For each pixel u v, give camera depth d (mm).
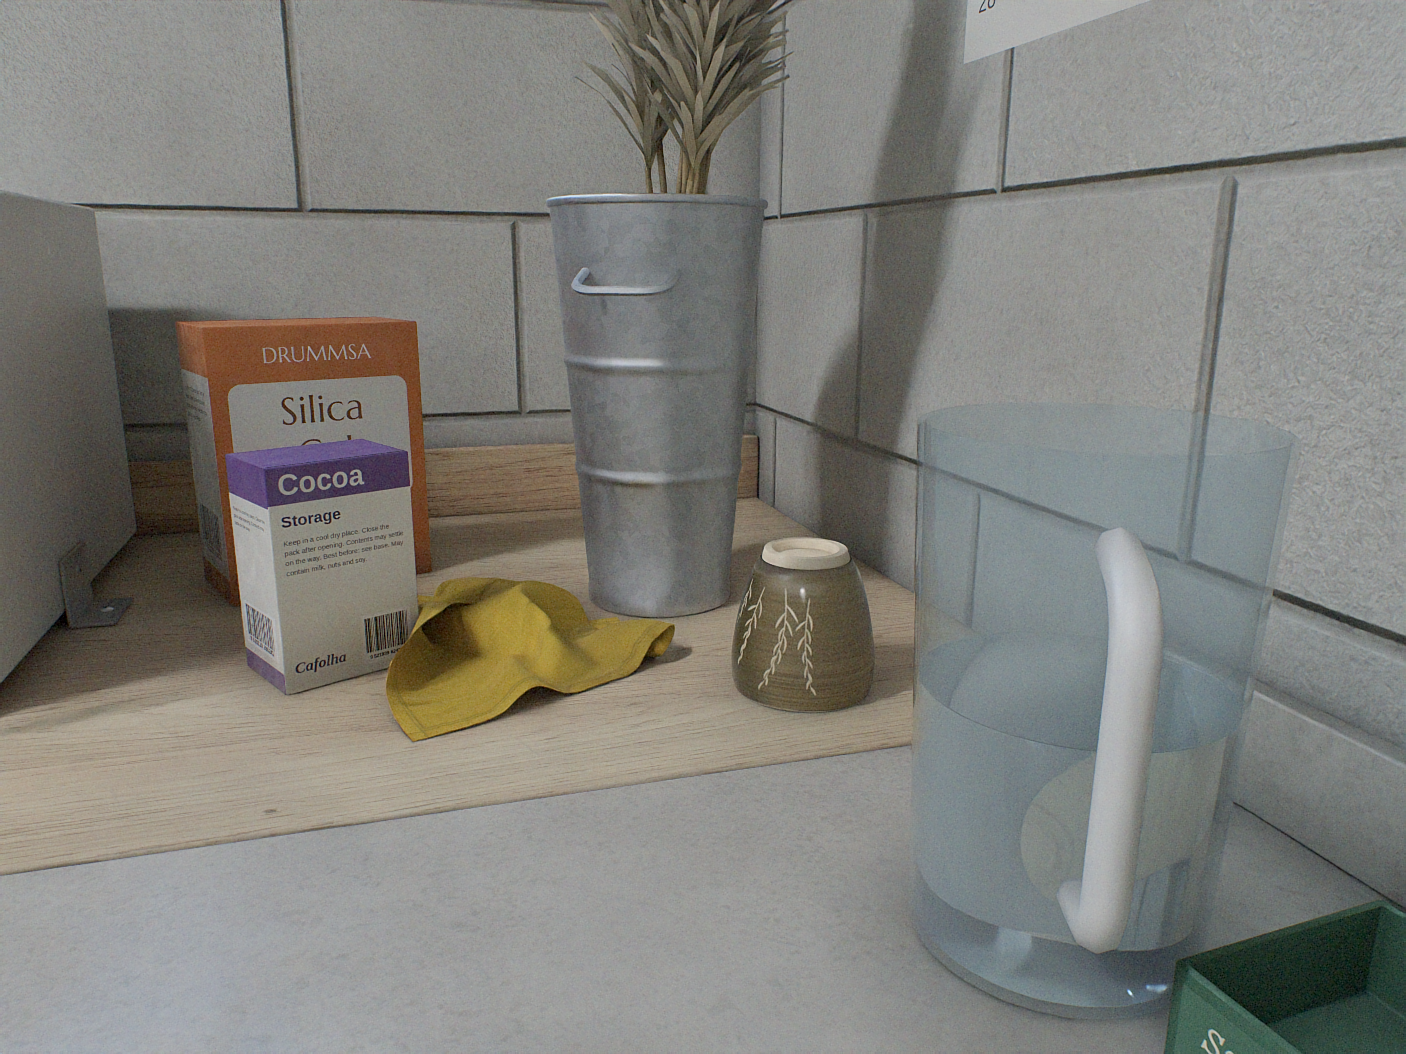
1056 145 623
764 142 1079
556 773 529
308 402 785
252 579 632
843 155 902
